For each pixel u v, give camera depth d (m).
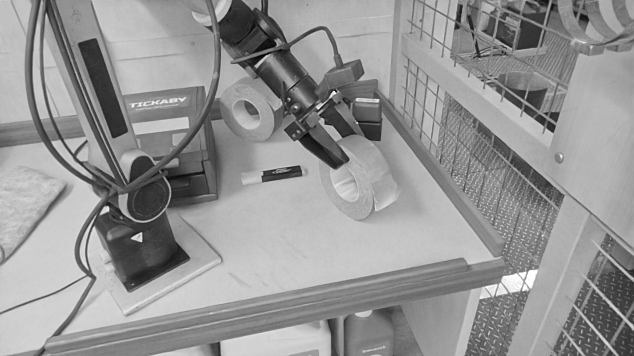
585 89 0.426
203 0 0.524
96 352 0.526
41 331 0.540
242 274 0.605
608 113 0.403
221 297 0.574
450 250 0.629
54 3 0.393
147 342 0.535
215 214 0.714
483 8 4.000
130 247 0.561
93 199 0.759
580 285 0.570
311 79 0.636
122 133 0.496
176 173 0.691
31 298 0.583
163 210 0.555
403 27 0.941
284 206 0.725
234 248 0.648
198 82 0.953
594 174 0.431
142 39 0.878
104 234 0.542
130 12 0.848
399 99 1.039
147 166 0.514
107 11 0.838
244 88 0.834
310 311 0.569
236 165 0.832
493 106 0.649
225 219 0.703
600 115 0.413
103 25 0.850
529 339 0.640
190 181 0.692
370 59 1.009
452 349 0.783
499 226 1.966
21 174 0.762
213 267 0.618
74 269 0.624
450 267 0.581
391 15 0.960
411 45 0.904
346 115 0.686
